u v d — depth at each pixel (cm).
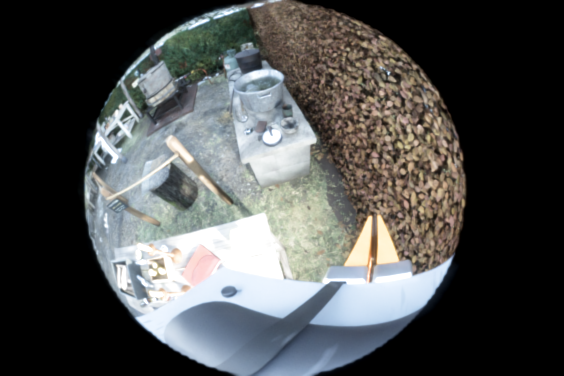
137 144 234.6
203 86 267.2
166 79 185.3
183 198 148.3
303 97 167.6
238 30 203.5
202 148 191.4
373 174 93.0
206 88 260.0
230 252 50.4
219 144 189.0
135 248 55.0
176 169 136.0
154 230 156.0
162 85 185.0
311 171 157.6
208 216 153.8
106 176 230.6
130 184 194.5
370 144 79.9
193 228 150.8
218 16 140.7
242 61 144.7
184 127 217.8
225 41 219.6
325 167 157.1
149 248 38.5
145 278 48.6
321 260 124.5
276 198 151.6
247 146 113.4
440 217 39.8
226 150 183.3
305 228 137.2
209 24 157.8
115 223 171.2
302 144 111.0
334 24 47.0
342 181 148.9
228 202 149.7
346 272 6.0
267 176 140.9
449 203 29.4
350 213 136.0
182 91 240.6
